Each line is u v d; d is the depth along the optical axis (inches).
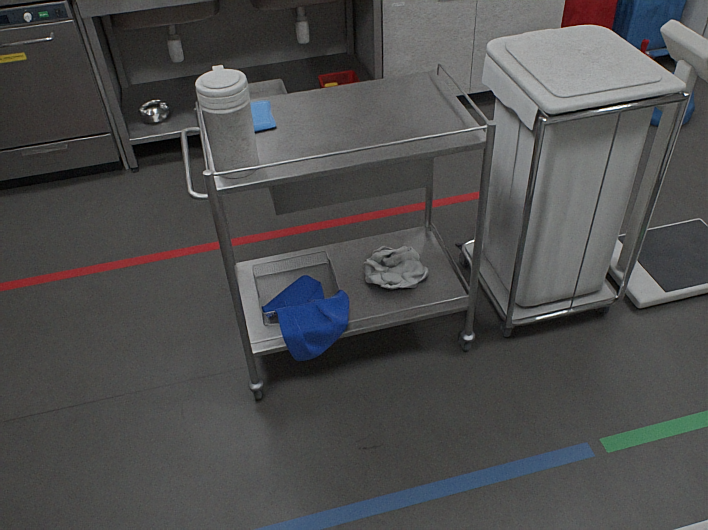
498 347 90.32
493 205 89.90
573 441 78.93
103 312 98.74
